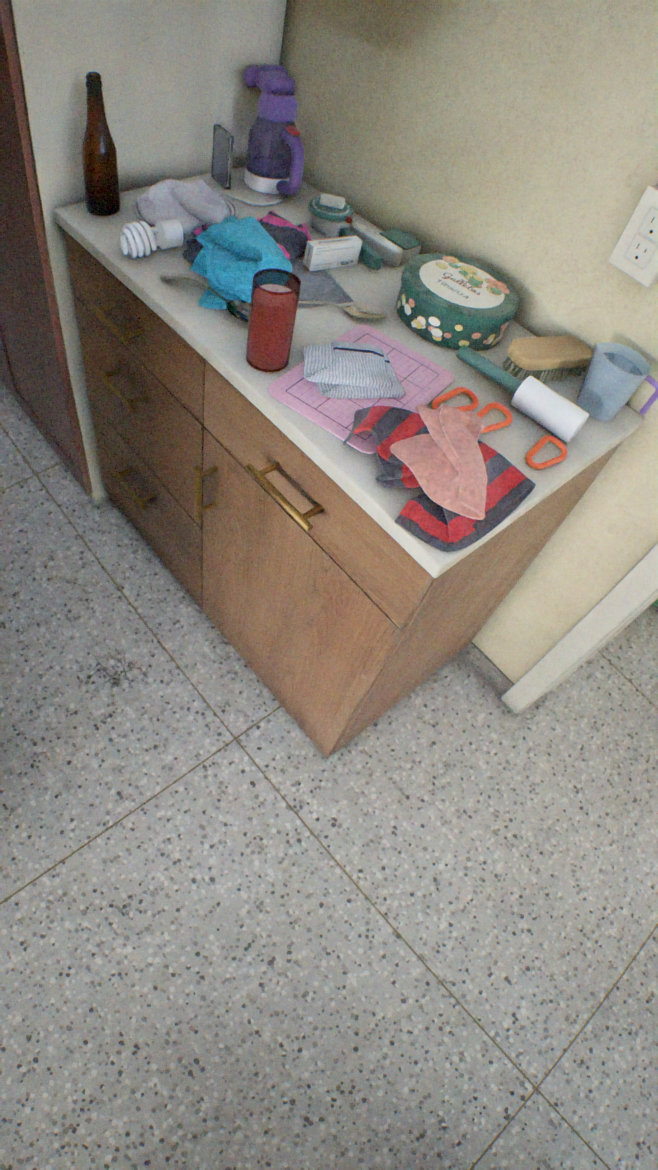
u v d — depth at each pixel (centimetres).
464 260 96.7
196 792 134.0
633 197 76.5
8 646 144.8
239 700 147.5
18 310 136.9
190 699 145.6
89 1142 94.6
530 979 122.0
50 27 78.9
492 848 137.0
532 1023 117.1
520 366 88.6
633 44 66.1
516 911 129.8
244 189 113.4
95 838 124.8
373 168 106.2
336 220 103.0
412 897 128.6
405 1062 110.2
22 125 87.4
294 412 79.2
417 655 111.2
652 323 84.0
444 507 70.6
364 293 97.8
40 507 168.3
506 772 147.8
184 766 136.7
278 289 76.8
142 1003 109.2
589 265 86.7
